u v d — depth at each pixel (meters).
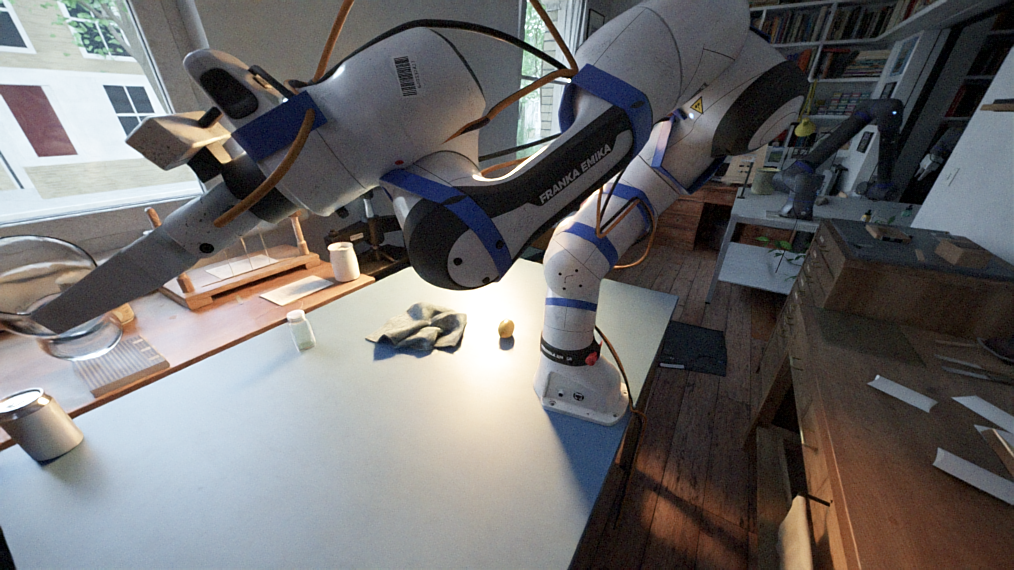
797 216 2.490
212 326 1.064
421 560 0.510
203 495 0.592
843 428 0.870
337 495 0.595
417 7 1.956
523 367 0.893
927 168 2.579
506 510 0.575
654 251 4.206
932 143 3.301
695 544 1.372
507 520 0.561
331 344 0.972
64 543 0.526
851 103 3.601
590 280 0.571
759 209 2.813
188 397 0.791
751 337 2.628
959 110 3.141
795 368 1.237
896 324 1.299
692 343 2.540
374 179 0.306
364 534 0.541
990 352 1.152
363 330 1.034
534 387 0.823
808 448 0.998
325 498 0.590
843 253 1.374
